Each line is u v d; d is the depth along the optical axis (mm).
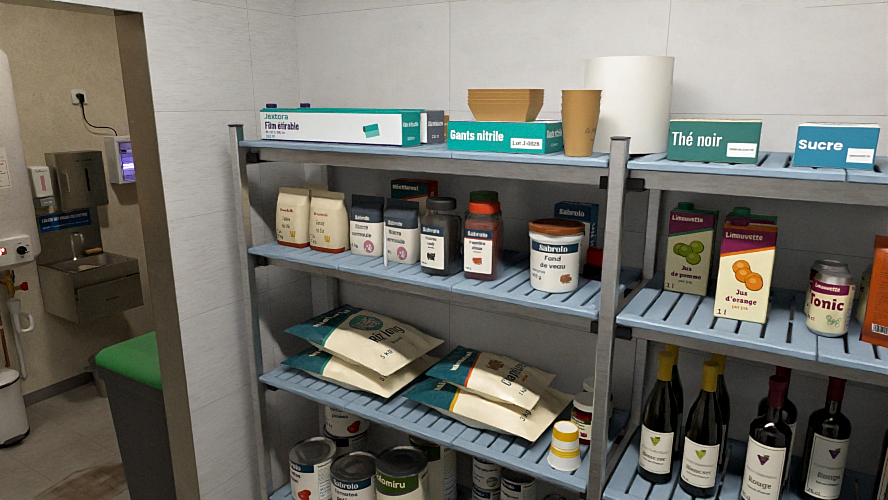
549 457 1399
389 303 2015
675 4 1371
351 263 1572
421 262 1478
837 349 1032
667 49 1400
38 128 3497
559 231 1275
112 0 1459
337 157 1539
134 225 4079
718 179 1079
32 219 3153
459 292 1371
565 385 1730
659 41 1405
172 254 1688
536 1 1537
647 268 1491
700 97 1385
